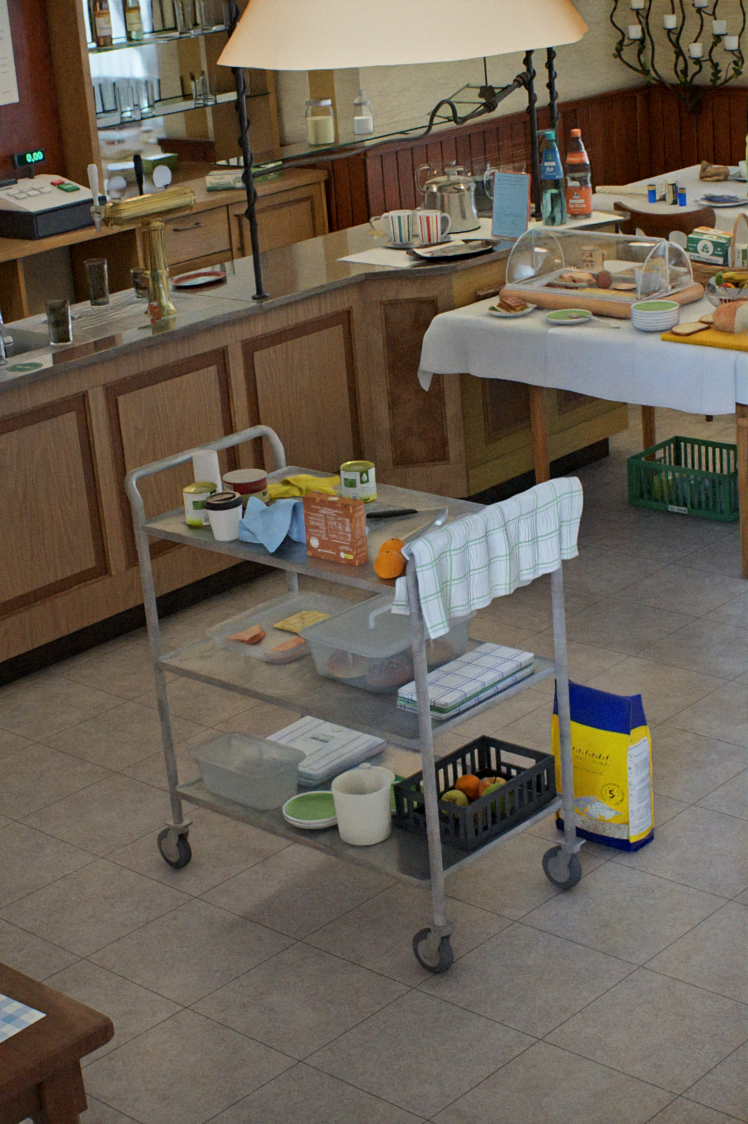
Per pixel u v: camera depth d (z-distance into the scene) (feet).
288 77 28.418
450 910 14.616
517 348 20.779
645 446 23.192
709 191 27.144
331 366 21.517
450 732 17.491
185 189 20.235
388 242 22.809
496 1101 12.348
